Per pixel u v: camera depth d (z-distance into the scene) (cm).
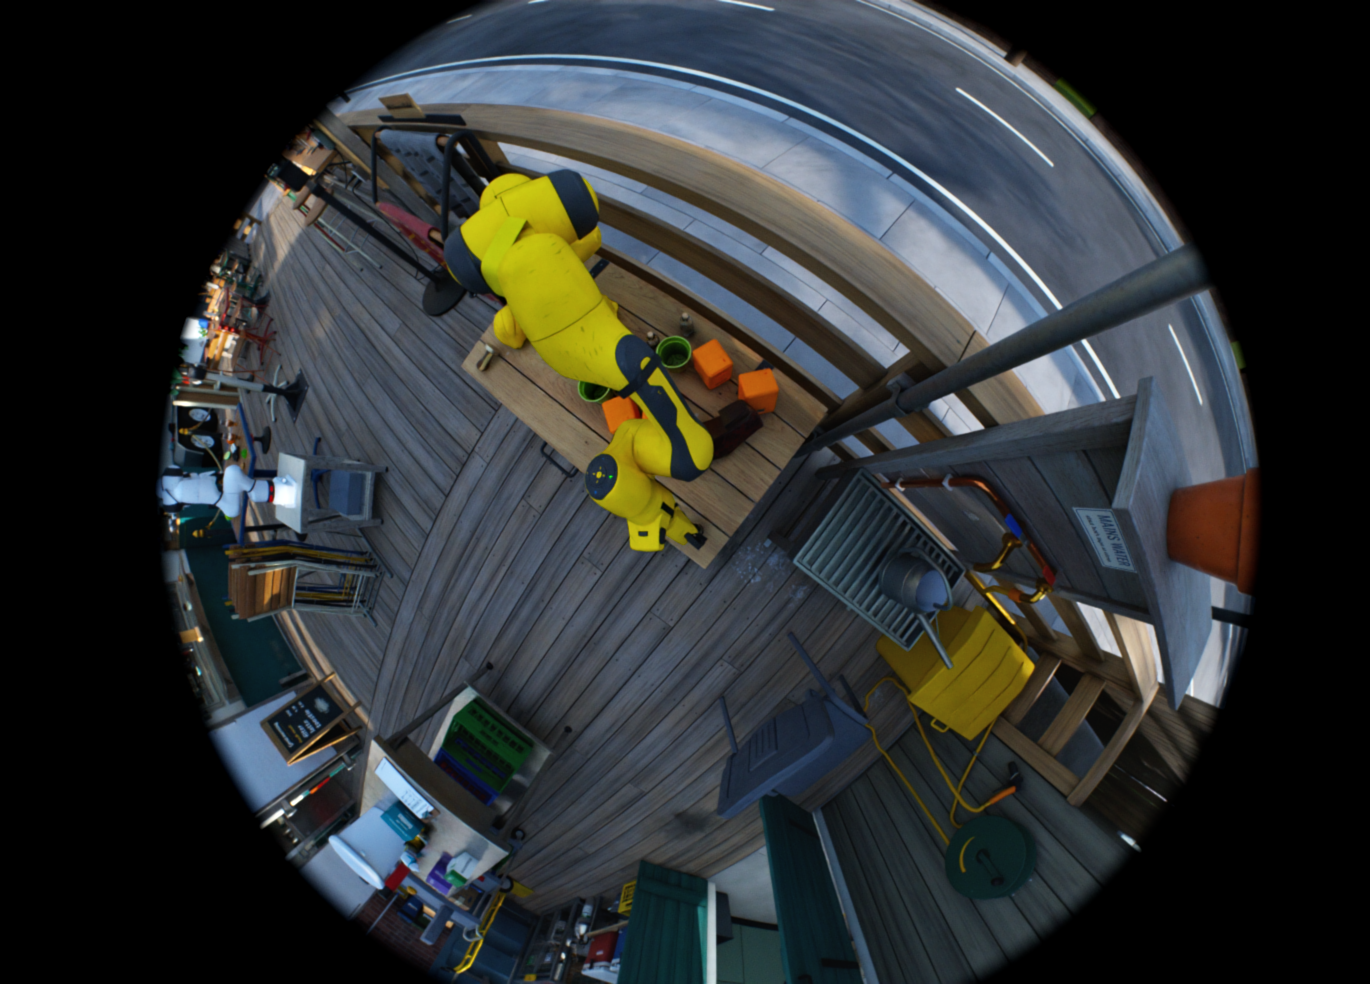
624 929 114.1
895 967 40.4
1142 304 10.4
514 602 151.7
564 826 157.0
